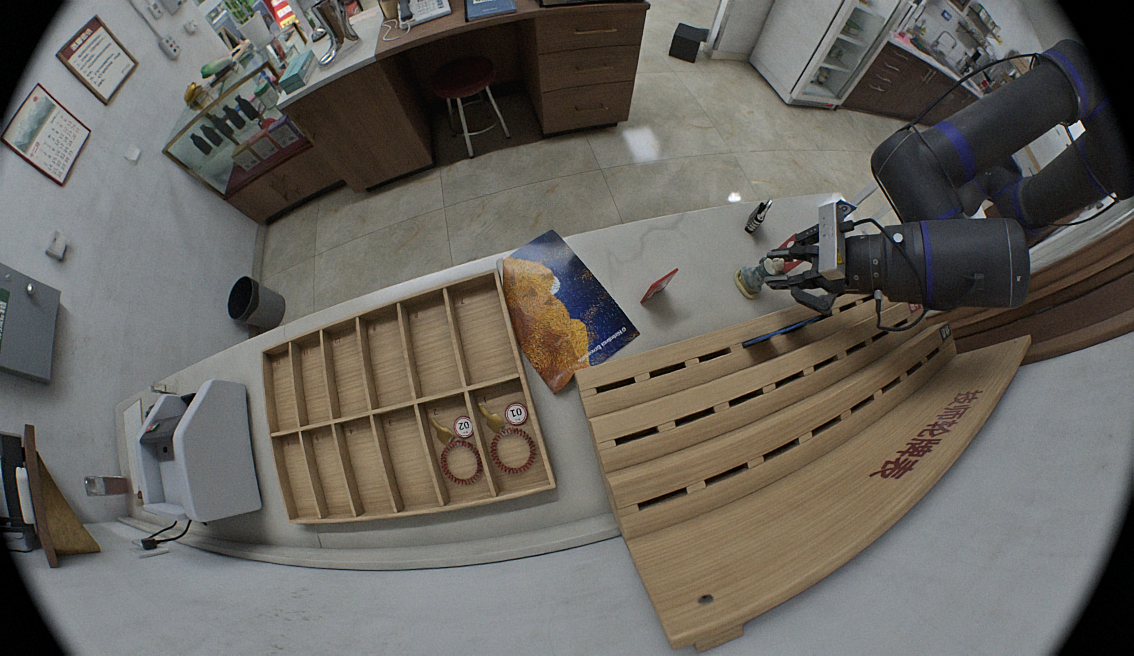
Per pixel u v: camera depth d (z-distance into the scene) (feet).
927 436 0.599
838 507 0.587
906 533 0.408
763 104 5.698
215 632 0.363
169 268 2.691
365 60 2.718
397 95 3.525
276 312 4.541
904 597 0.254
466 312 1.555
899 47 3.178
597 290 1.591
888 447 0.710
